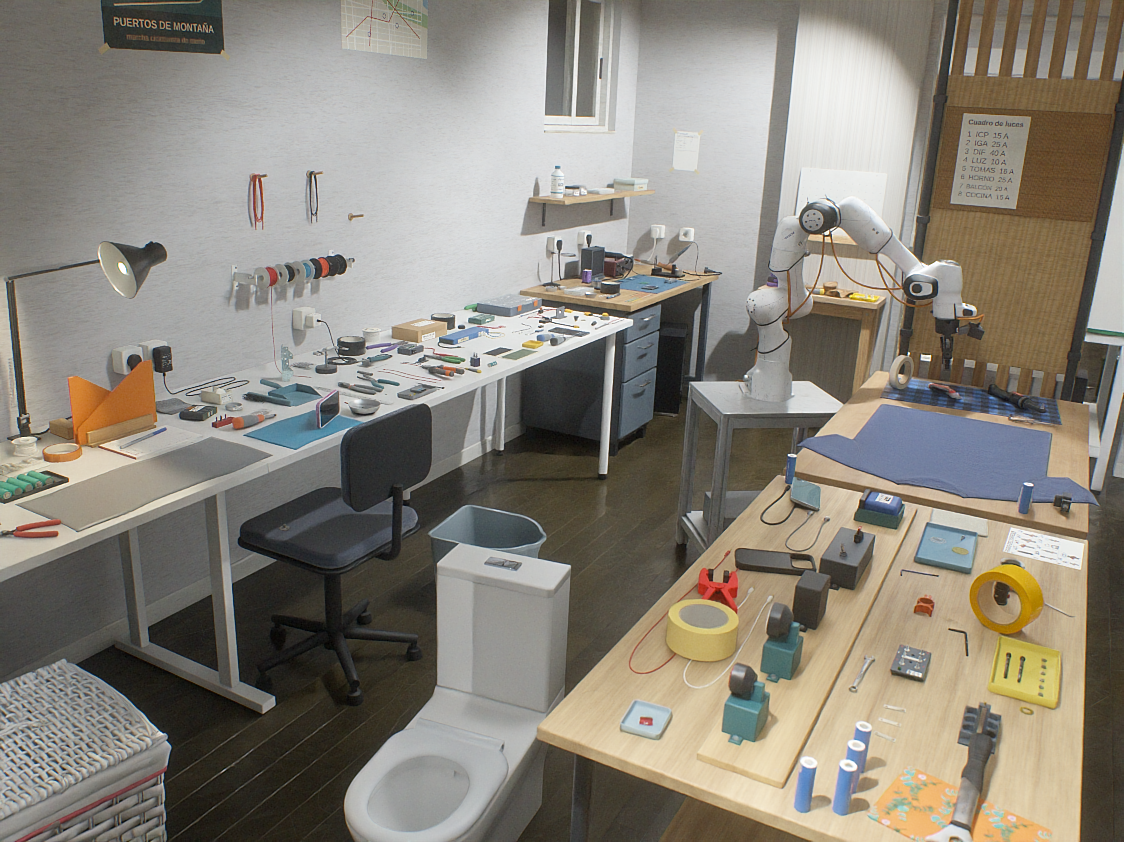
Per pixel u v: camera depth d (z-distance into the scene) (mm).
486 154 4183
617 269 5104
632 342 4526
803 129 4905
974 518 2124
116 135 2576
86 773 1747
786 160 4987
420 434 2634
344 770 2374
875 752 1319
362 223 3545
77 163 2489
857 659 1551
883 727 1375
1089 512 4206
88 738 1850
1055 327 3163
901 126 4673
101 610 2817
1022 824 1181
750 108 5108
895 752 1320
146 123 2652
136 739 1848
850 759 1219
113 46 2514
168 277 2818
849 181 4852
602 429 4283
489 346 3594
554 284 4754
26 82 2324
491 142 4200
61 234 2487
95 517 1993
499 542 3338
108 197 2591
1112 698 2800
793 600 1618
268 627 3011
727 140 5212
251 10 2901
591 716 1377
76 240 2529
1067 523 2129
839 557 1775
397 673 2798
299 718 2569
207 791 2274
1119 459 4652
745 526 2048
